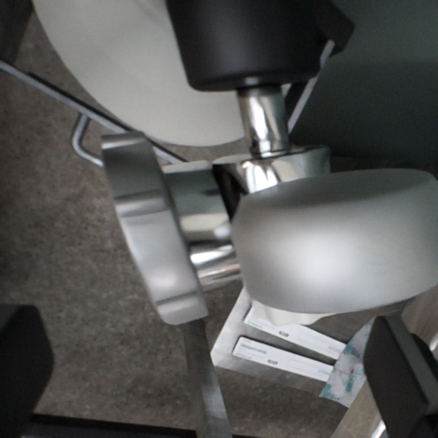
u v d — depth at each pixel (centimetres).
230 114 20.8
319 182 9.3
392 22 28.8
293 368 97.8
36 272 84.6
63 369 95.0
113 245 88.6
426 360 10.6
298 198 7.7
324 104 54.8
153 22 15.2
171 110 19.6
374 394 11.5
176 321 12.5
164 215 10.2
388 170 9.7
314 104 57.2
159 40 15.9
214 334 107.6
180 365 107.2
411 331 25.8
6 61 27.8
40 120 74.8
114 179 10.0
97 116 29.5
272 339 93.0
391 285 7.4
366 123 52.9
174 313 11.8
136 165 10.3
